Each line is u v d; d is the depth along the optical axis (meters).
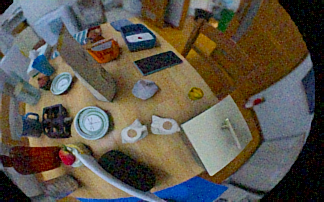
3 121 0.139
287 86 0.321
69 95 0.276
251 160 0.525
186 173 0.180
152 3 1.264
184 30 1.639
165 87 0.288
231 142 0.140
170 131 0.157
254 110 0.858
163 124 0.163
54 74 0.316
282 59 0.307
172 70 0.315
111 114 0.254
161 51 0.355
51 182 0.078
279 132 0.403
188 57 1.276
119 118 0.250
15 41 0.673
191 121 0.171
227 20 1.302
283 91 0.387
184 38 1.493
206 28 0.372
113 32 0.426
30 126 0.167
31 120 0.185
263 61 0.569
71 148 0.170
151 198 0.078
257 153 0.548
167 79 0.300
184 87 0.289
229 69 1.113
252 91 0.857
